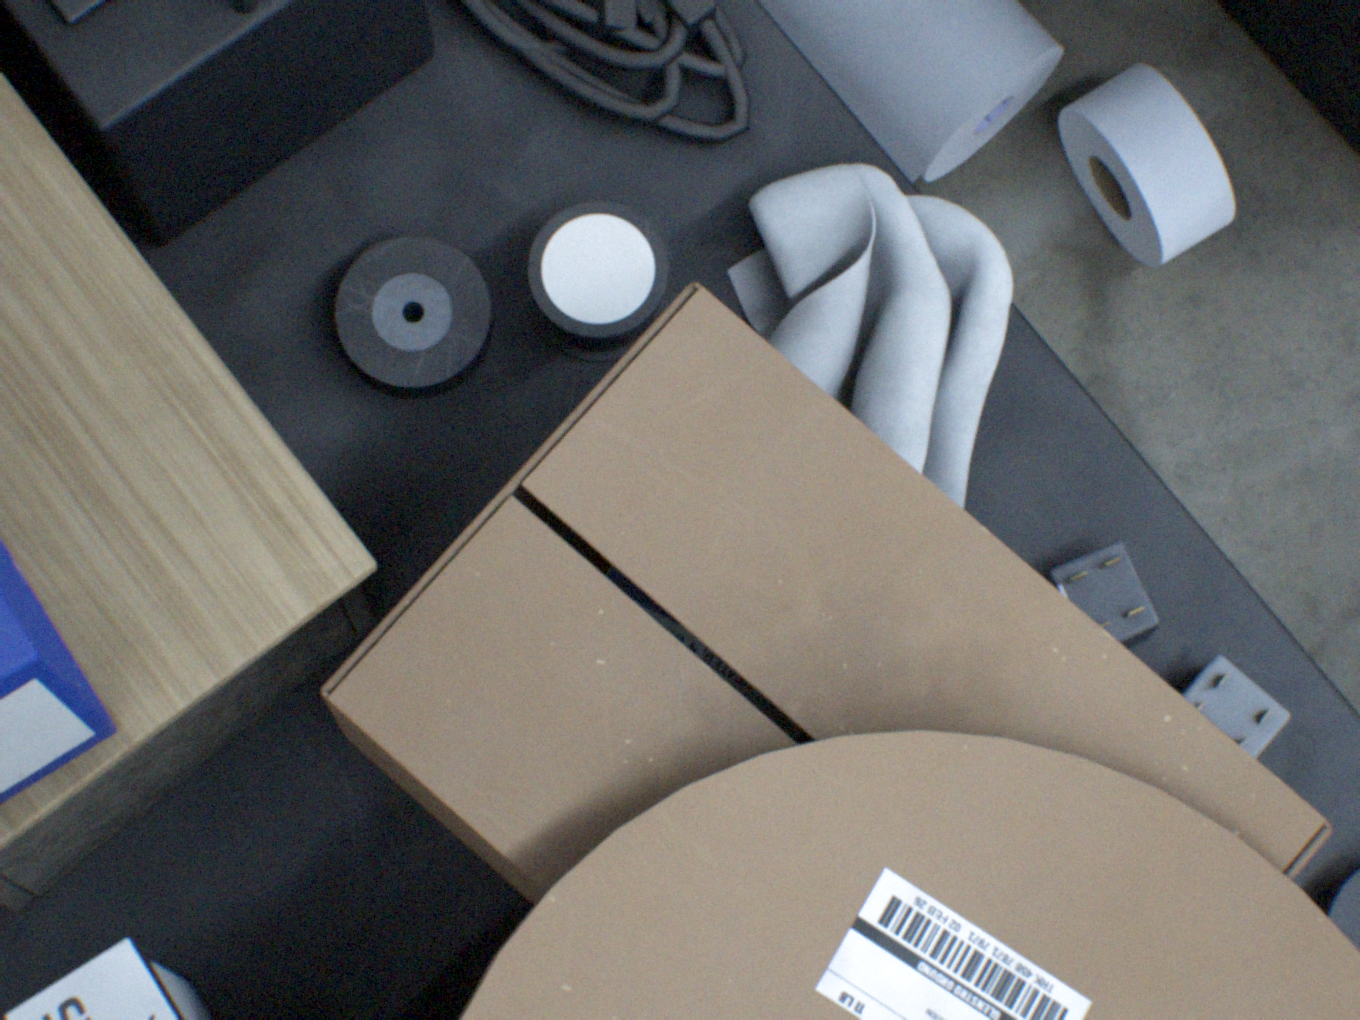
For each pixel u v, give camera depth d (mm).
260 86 1636
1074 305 2763
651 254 1696
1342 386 2753
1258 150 2791
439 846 1686
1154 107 2654
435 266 1719
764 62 1770
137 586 1434
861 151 1762
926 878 1426
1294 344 2759
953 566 1496
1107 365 2753
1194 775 1480
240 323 1738
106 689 1425
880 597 1493
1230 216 2695
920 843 1430
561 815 1471
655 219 1753
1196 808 1477
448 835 1687
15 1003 1667
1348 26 2612
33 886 1643
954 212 1705
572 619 1489
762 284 1745
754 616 1490
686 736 1479
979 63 2650
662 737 1479
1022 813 1446
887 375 1680
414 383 1706
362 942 1676
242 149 1694
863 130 1765
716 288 1746
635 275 1694
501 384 1734
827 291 1681
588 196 1754
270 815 1688
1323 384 2753
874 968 1406
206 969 1672
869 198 1699
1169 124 2648
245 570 1436
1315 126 2796
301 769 1693
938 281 1684
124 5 1563
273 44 1601
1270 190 2785
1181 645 1713
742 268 1747
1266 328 2761
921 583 1494
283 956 1674
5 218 1465
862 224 1698
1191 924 1448
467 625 1487
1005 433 1733
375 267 1718
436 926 1678
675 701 1482
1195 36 2810
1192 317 2762
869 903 1415
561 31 1744
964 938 1420
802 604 1492
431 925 1678
